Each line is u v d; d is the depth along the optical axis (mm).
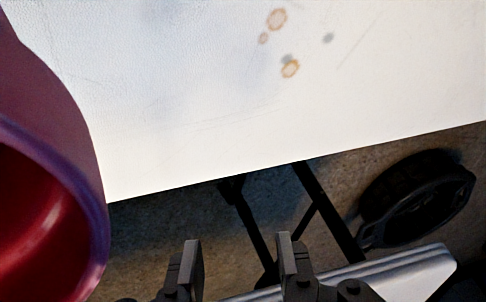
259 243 1256
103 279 1606
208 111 295
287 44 278
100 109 263
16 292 171
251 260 1914
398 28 302
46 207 166
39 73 115
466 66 361
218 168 341
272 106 313
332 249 2131
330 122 350
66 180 108
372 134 382
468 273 2941
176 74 264
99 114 265
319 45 288
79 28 223
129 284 1695
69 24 219
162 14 233
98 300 1698
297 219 1802
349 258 873
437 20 310
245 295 633
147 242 1539
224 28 253
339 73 313
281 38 273
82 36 226
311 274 190
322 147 370
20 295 169
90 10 218
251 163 351
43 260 170
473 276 2933
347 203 1855
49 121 106
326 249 2107
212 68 270
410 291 767
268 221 1731
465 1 306
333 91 325
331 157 1570
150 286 1763
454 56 346
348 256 875
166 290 188
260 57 278
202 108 291
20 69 107
